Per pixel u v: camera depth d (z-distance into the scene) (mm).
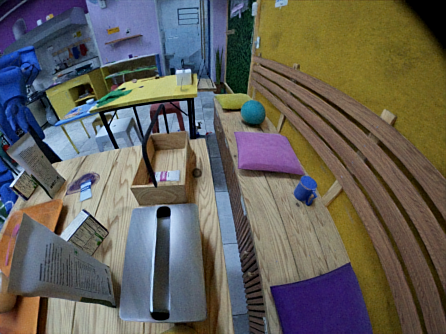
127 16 1604
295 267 536
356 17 231
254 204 713
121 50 2108
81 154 1807
